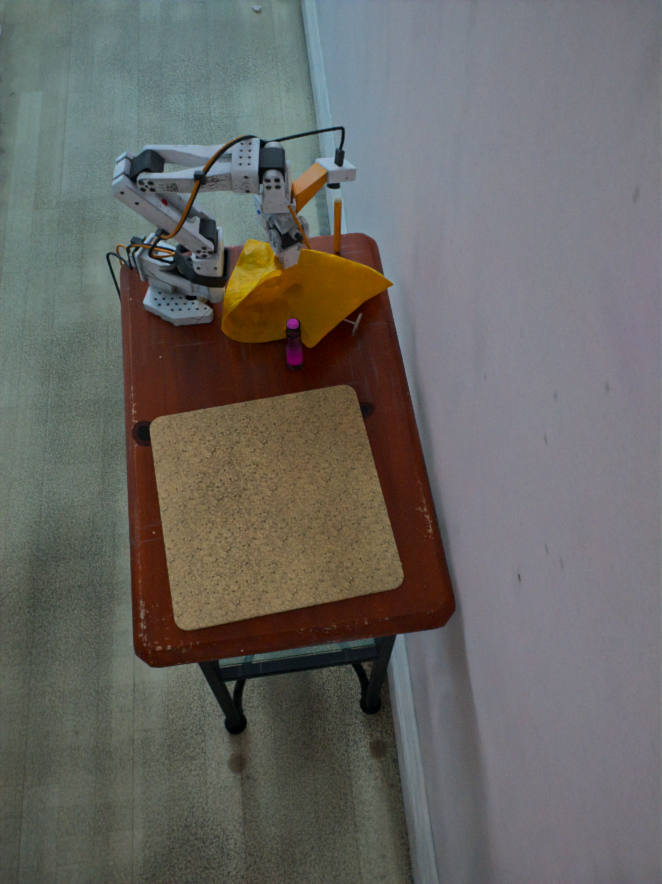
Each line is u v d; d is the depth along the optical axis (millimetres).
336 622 940
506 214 652
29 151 2265
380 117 1269
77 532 1766
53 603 1696
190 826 1511
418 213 1023
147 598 950
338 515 996
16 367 1951
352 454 1033
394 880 1476
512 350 667
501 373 705
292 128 2317
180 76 2407
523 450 659
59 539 1758
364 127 1467
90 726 1588
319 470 1023
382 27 1180
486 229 715
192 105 2354
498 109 651
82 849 1492
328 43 2007
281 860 1488
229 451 1033
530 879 748
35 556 1741
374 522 992
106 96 2366
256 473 1020
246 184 919
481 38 682
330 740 1582
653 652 448
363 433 1047
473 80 717
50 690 1617
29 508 1790
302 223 992
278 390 1077
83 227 2146
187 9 2542
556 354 563
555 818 655
